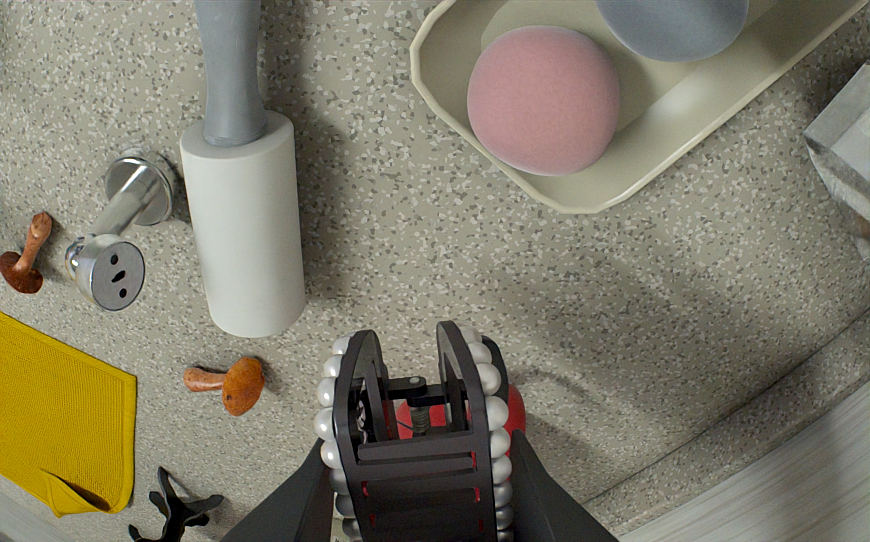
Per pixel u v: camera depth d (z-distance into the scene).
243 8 0.224
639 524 0.419
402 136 0.293
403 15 0.257
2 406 0.478
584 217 0.313
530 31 0.221
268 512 0.156
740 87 0.245
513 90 0.217
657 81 0.260
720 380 0.378
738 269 0.324
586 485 0.455
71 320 0.390
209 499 0.505
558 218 0.314
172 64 0.274
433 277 0.342
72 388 0.438
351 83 0.278
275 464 0.466
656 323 0.352
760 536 0.332
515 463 0.197
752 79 0.241
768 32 0.235
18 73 0.275
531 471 0.183
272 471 0.473
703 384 0.381
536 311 0.352
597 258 0.327
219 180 0.253
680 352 0.364
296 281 0.309
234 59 0.237
